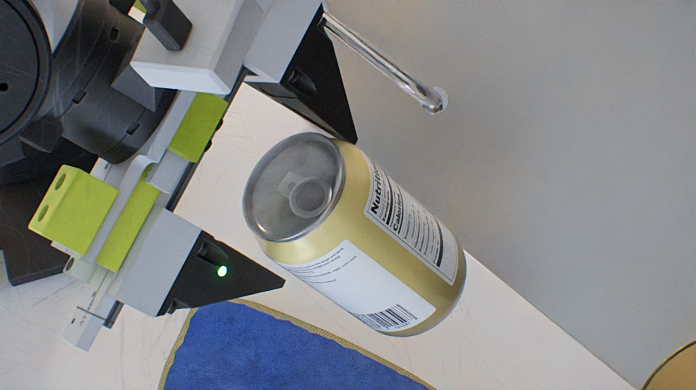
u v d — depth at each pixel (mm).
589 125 666
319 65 503
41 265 666
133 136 451
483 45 690
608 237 658
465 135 690
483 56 689
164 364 652
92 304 469
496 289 670
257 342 654
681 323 642
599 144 663
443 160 694
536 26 680
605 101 663
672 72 652
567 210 667
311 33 494
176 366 645
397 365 650
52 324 662
